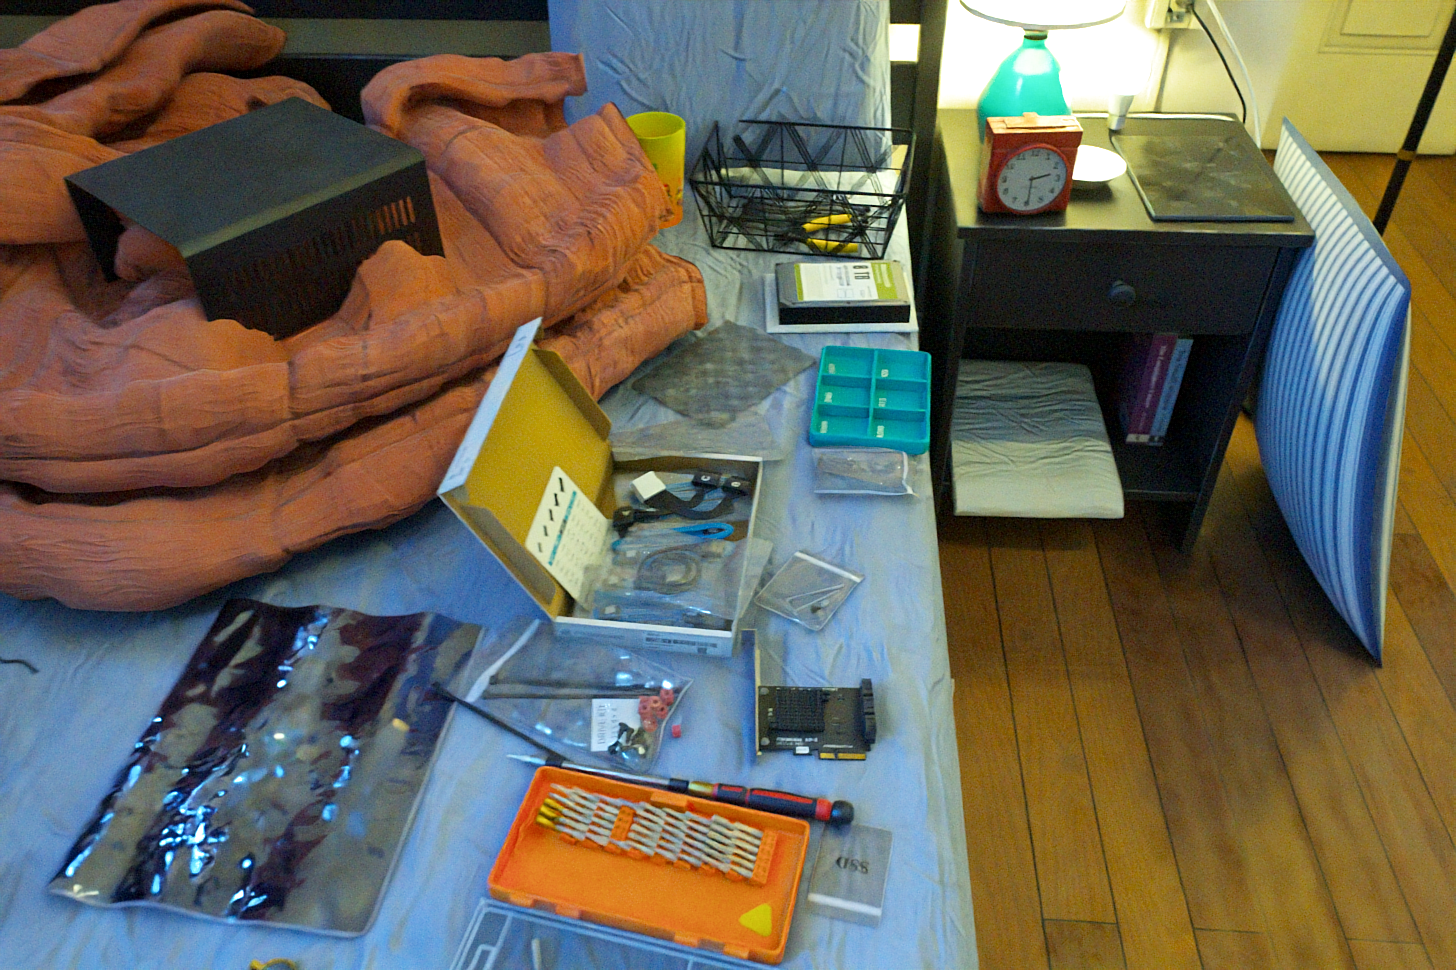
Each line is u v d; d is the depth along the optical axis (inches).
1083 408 73.62
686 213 59.93
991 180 56.98
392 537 41.26
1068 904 53.38
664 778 32.78
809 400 47.18
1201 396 68.26
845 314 50.90
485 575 39.70
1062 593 68.61
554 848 31.41
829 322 51.16
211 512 37.97
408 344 39.77
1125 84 63.44
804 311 50.78
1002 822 56.76
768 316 51.78
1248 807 57.18
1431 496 74.72
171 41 58.24
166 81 57.83
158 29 59.37
